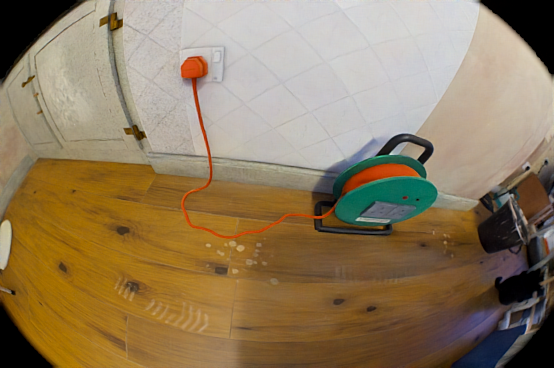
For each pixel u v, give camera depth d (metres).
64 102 0.252
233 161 0.501
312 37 0.203
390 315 0.349
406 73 0.232
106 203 0.447
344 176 0.408
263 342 0.291
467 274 0.433
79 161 0.532
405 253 0.485
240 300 0.357
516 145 0.261
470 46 0.102
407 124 0.344
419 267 0.454
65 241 0.322
